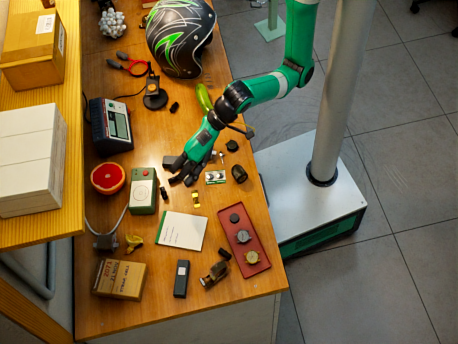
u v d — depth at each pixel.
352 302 2.079
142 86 1.698
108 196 1.450
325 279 2.145
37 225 0.847
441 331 1.984
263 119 2.689
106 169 1.440
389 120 2.619
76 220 0.847
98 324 1.233
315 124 2.641
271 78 1.354
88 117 1.635
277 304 1.411
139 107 1.643
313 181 2.079
